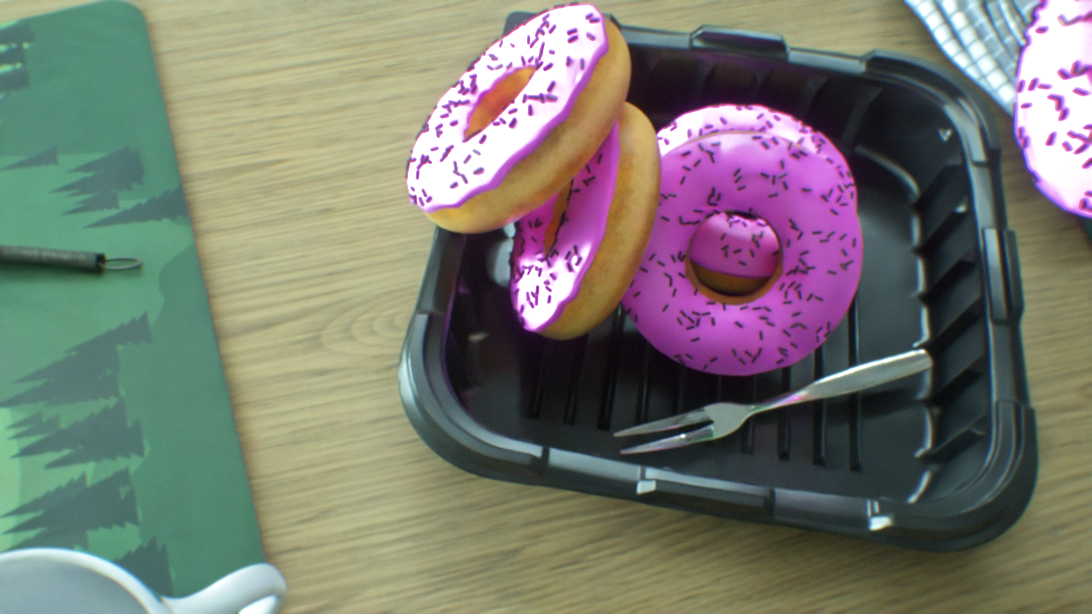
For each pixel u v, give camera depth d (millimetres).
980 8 464
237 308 412
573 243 327
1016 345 356
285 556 355
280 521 362
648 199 326
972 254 385
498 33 506
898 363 388
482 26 508
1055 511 370
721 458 378
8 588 261
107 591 283
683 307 367
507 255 428
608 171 321
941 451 369
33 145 454
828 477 375
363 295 416
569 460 328
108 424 379
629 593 350
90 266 411
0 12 506
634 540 361
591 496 370
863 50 505
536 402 384
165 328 402
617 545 360
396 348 403
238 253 427
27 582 263
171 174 447
